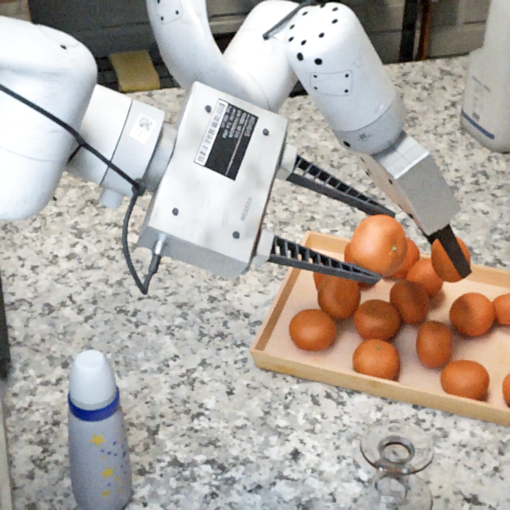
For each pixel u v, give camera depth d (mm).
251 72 1051
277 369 1266
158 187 903
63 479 1139
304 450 1177
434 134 1689
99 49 2247
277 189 1564
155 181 904
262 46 1065
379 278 945
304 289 1374
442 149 1656
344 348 1290
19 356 1284
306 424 1206
